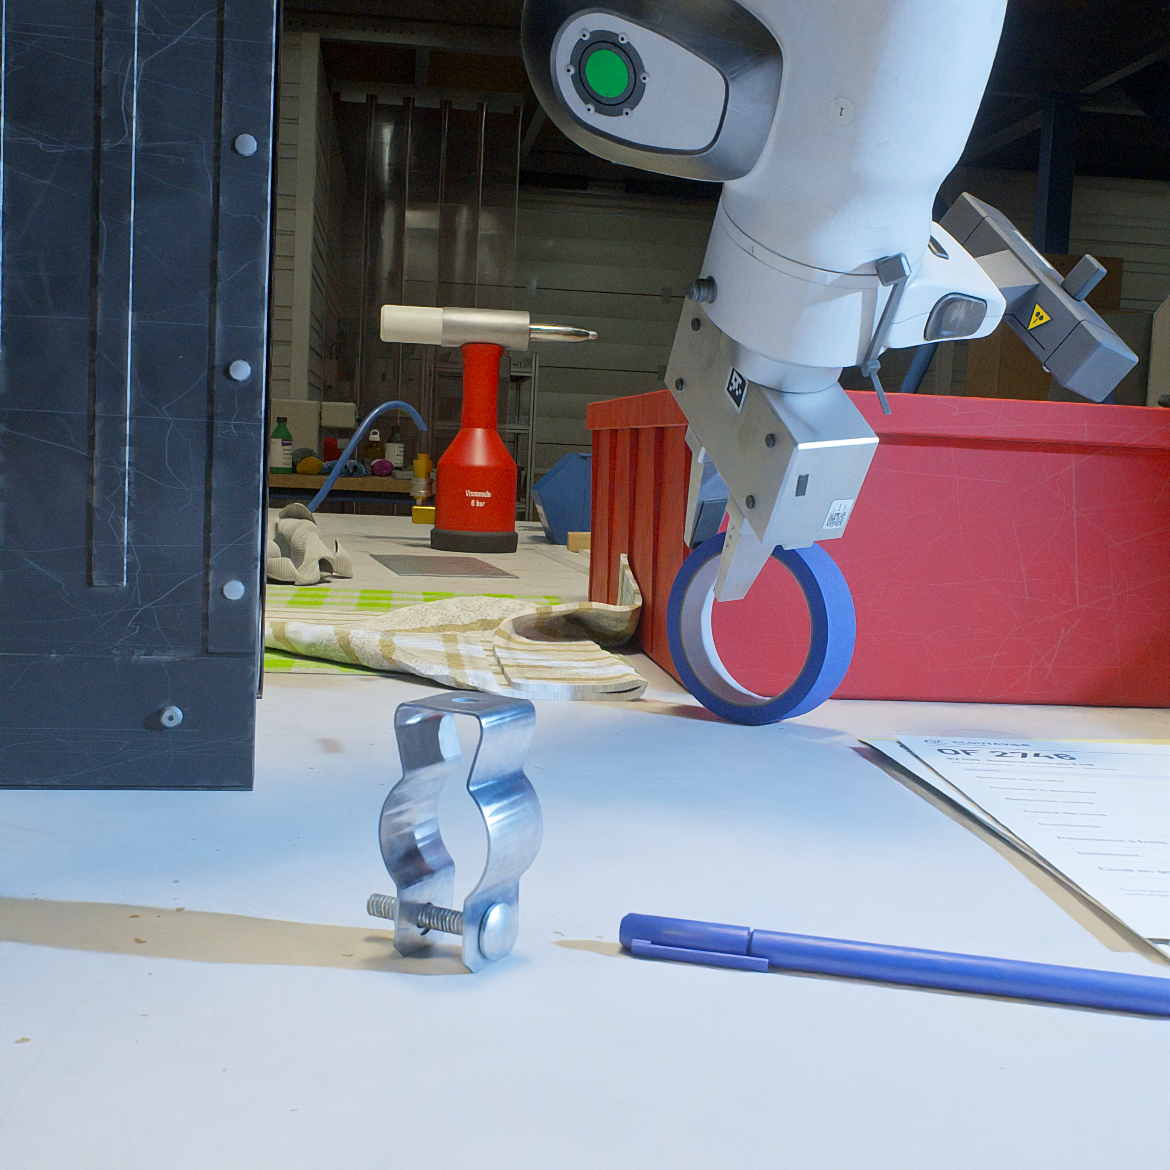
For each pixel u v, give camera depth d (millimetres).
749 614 832
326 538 1969
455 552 1829
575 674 837
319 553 1359
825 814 570
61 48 525
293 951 391
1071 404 825
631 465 1050
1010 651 852
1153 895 463
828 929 431
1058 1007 377
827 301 608
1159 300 8469
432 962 388
